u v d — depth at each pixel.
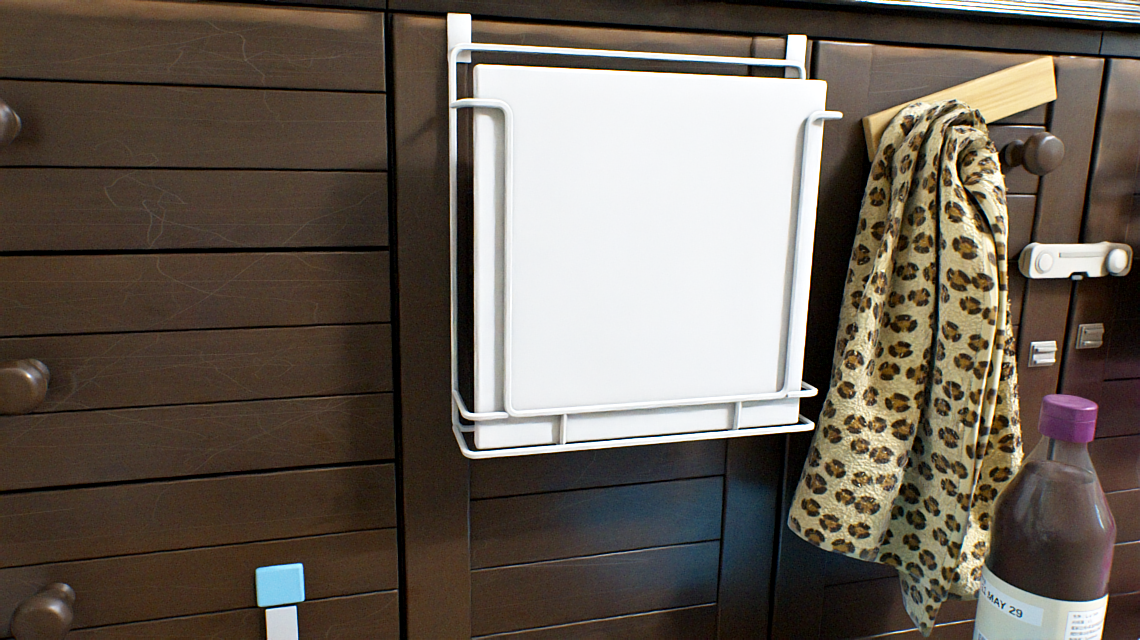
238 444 0.584
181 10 0.520
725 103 0.567
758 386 0.623
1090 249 0.744
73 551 0.568
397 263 0.592
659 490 0.691
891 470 0.636
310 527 0.611
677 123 0.561
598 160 0.551
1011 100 0.691
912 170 0.622
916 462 0.666
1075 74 0.717
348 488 0.613
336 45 0.549
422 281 0.596
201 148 0.539
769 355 0.620
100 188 0.527
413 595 0.644
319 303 0.580
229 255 0.557
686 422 0.612
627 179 0.560
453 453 0.630
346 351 0.592
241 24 0.531
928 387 0.647
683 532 0.706
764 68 0.636
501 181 0.536
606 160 0.553
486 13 0.580
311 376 0.589
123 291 0.543
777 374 0.626
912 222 0.635
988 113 0.687
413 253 0.591
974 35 0.693
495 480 0.648
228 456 0.584
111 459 0.562
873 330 0.632
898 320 0.646
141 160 0.531
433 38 0.565
